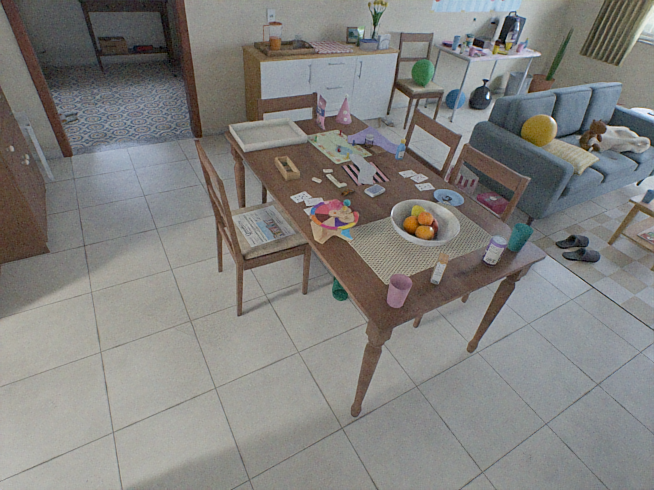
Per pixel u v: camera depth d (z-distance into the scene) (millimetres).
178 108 4266
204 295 2269
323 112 2318
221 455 1618
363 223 1682
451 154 2222
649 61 4705
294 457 1637
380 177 1997
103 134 3659
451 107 4923
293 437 1699
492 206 2837
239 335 2079
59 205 2788
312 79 3530
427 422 1804
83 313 2098
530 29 5190
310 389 1878
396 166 2105
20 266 2314
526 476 1661
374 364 1473
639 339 2306
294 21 3565
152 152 3483
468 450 1723
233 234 1781
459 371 2029
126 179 3117
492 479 1640
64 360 1880
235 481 1550
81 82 4591
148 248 2530
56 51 4814
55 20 4633
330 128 2408
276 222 2132
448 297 1388
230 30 3338
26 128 2724
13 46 2702
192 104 3547
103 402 1743
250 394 1832
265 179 1886
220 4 3181
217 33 3302
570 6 5284
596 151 3290
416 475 1626
